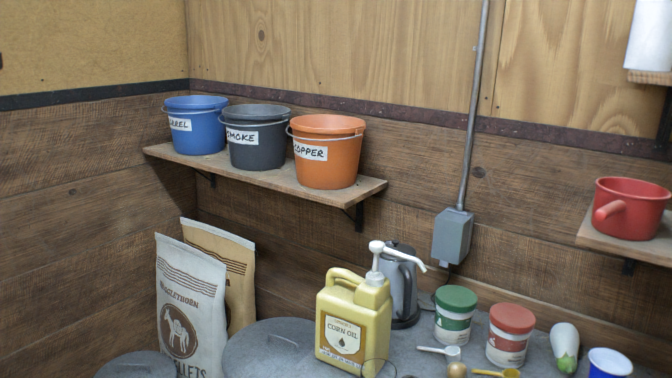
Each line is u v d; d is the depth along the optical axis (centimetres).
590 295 130.8
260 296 213.1
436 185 149.5
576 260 130.7
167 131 199.6
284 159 171.1
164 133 198.5
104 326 193.2
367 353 113.9
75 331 182.6
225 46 186.9
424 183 151.8
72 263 175.9
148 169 195.6
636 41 97.1
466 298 129.4
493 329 122.3
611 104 116.4
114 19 170.0
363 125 145.5
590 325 129.7
